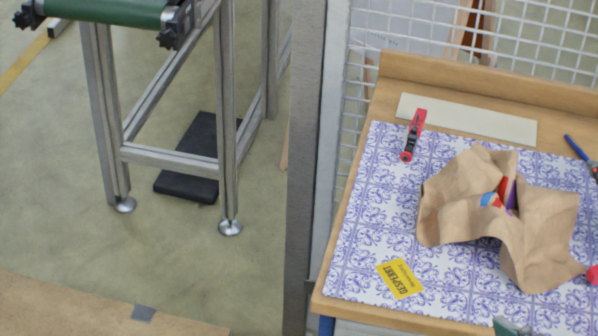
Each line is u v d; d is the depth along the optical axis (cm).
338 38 139.7
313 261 180.6
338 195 259.3
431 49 215.0
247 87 304.5
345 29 138.1
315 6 136.5
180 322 138.2
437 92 125.1
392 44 223.4
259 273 232.3
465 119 119.6
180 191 253.5
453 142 114.8
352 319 92.2
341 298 92.0
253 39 331.8
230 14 192.6
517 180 99.9
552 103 122.2
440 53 213.4
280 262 235.9
